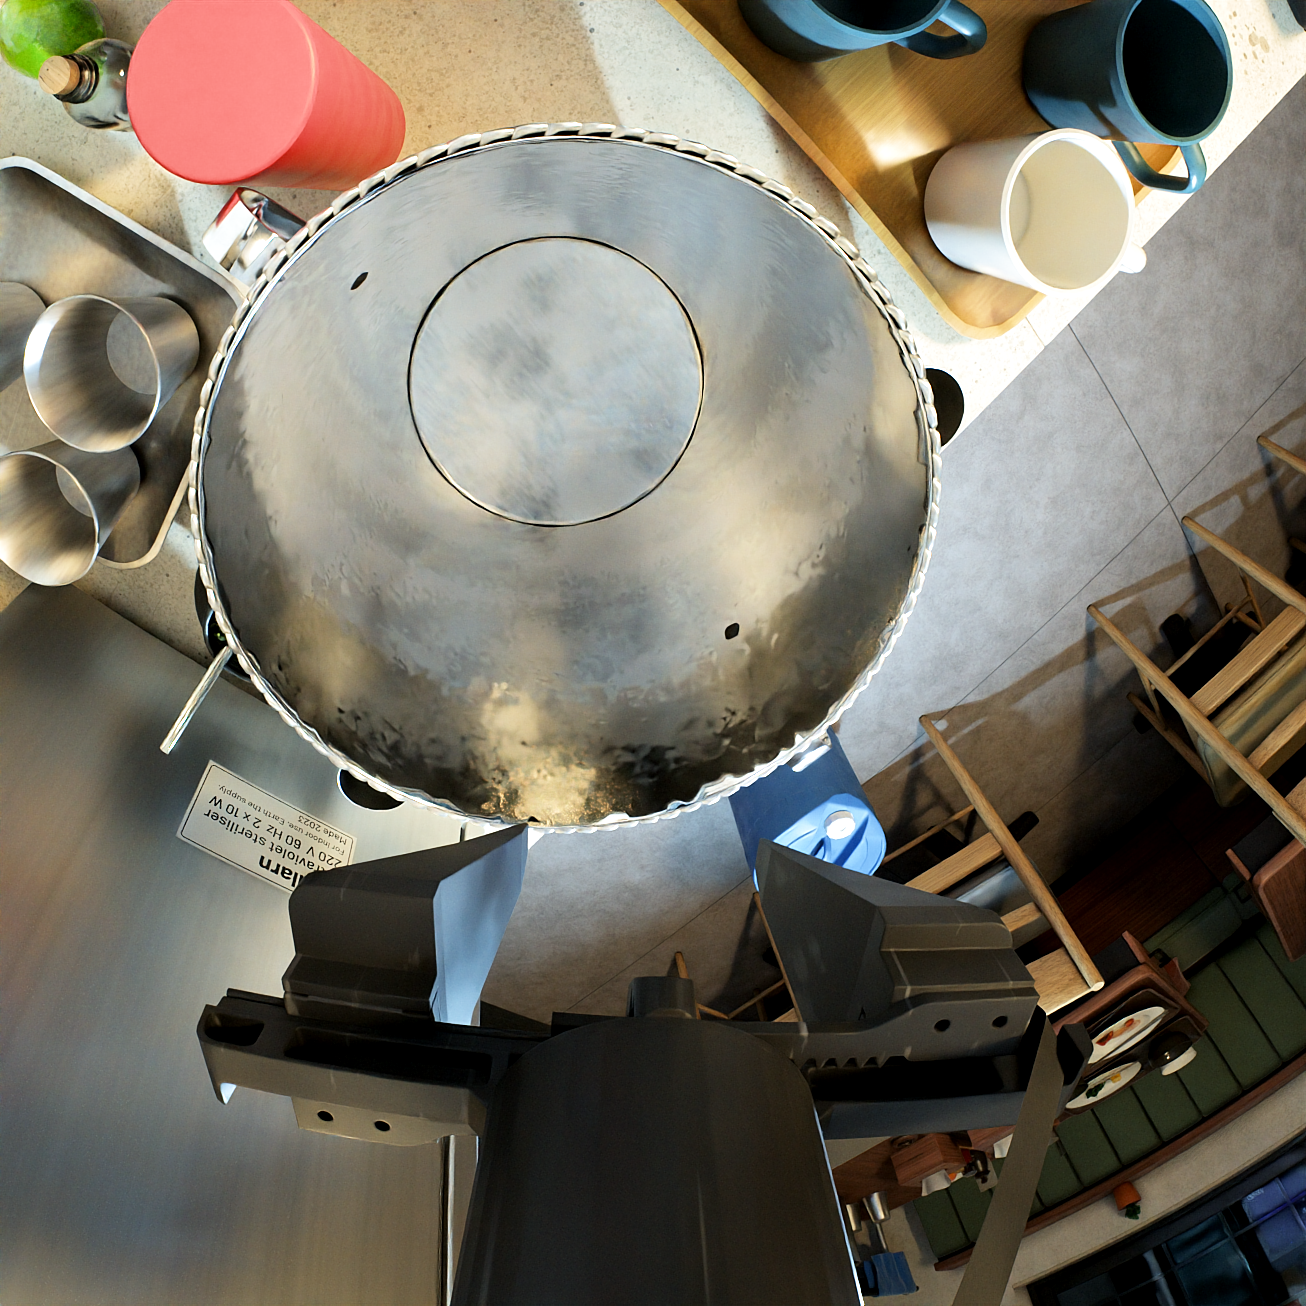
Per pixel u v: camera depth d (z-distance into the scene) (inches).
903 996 4.77
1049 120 12.25
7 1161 7.29
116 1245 7.58
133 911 11.66
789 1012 70.00
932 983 4.77
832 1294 2.71
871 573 10.08
